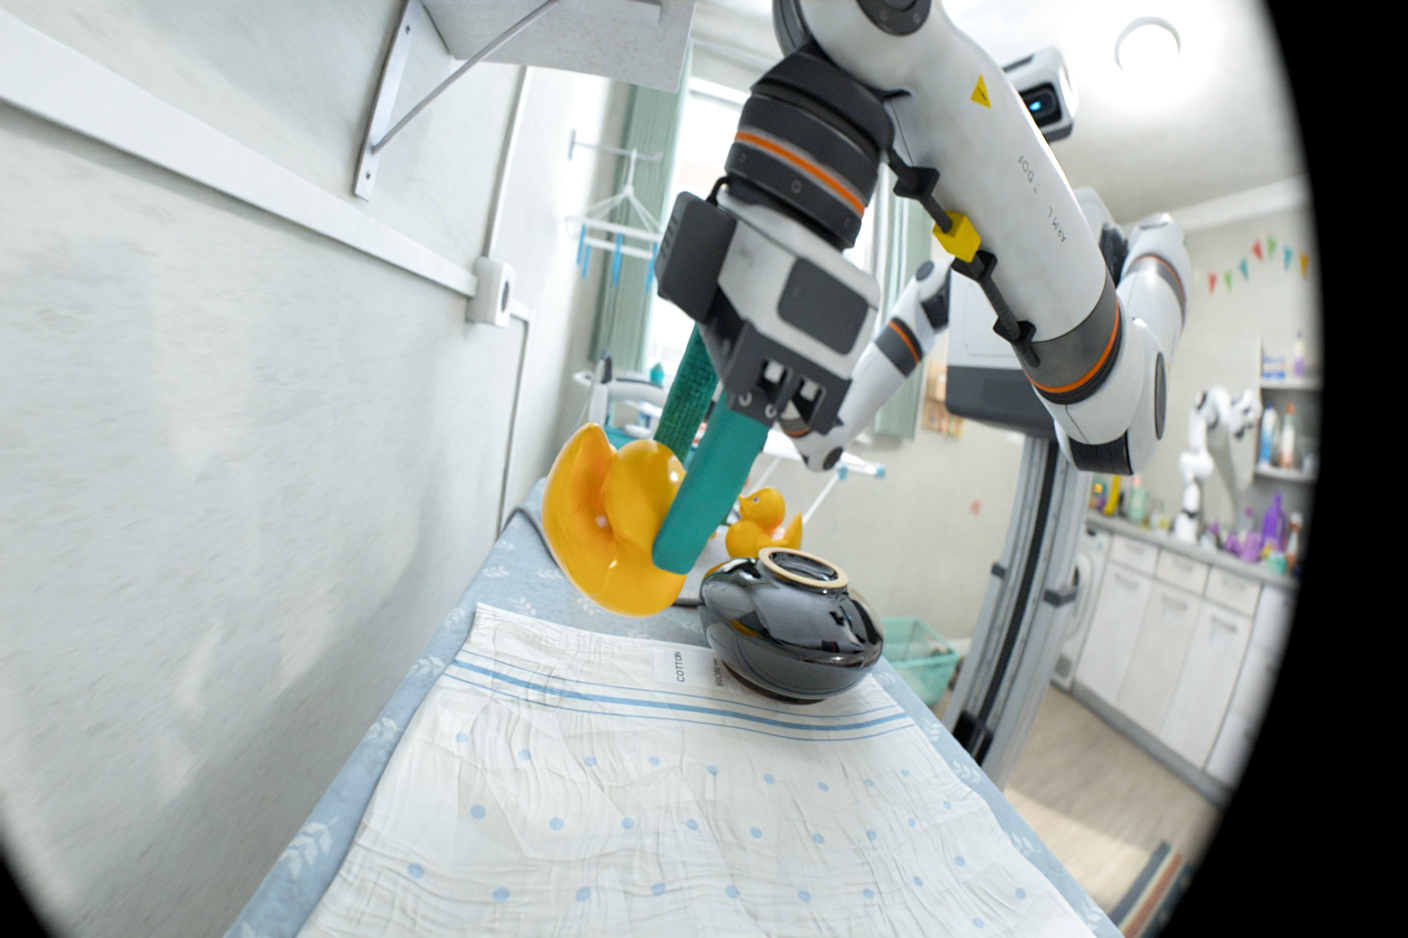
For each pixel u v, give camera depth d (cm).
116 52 7.4
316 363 27.1
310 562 27.7
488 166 55.9
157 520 13.1
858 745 19.0
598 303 190.7
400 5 27.5
